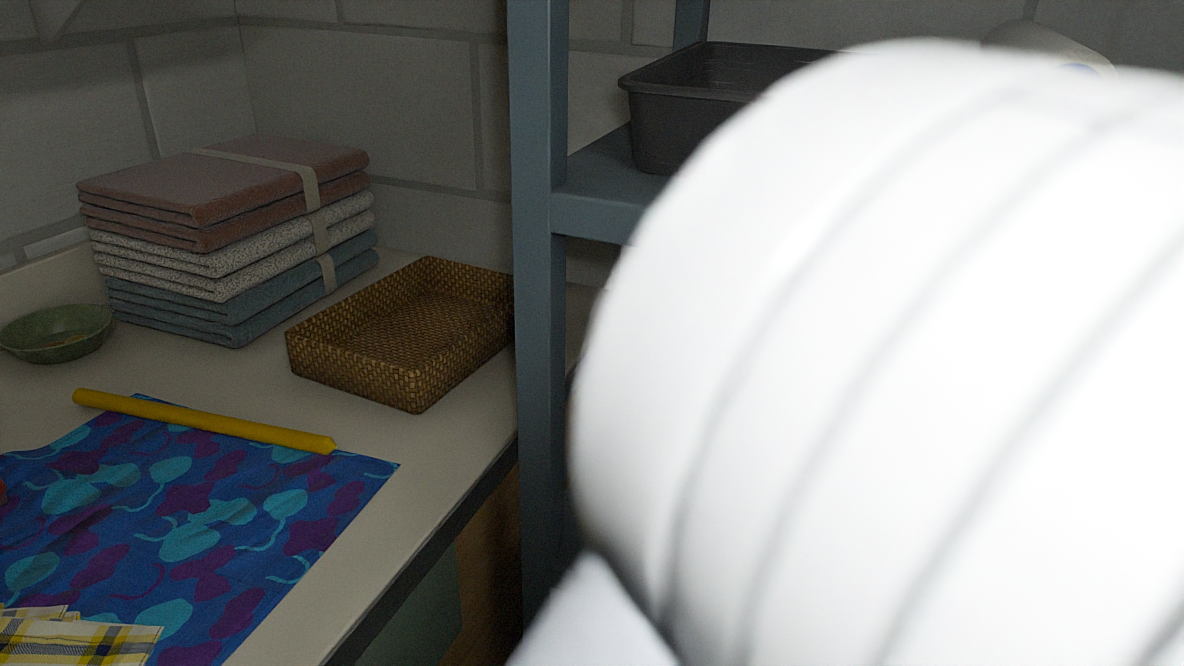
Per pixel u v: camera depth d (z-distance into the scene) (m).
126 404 0.681
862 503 0.057
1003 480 0.050
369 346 0.812
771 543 0.065
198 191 0.775
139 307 0.835
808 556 0.060
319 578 0.525
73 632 0.469
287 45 1.003
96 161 0.868
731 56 0.716
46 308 0.827
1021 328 0.053
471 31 0.895
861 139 0.073
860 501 0.057
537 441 0.589
